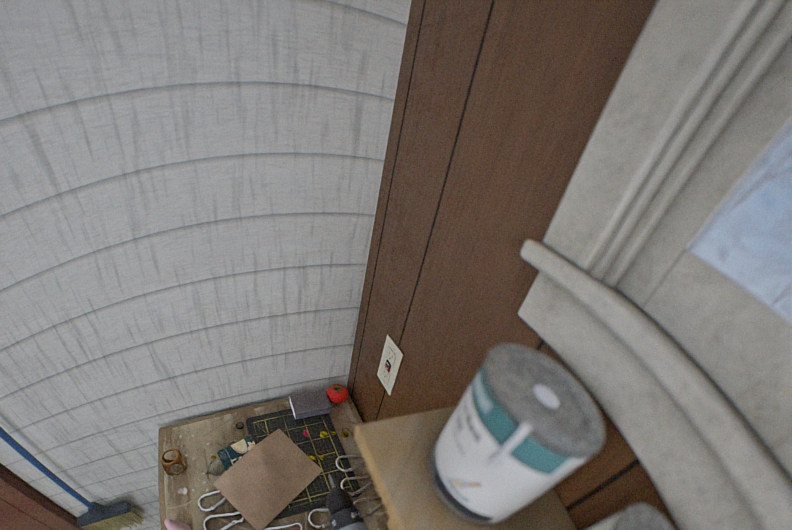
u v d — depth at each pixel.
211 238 0.405
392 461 0.278
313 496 0.664
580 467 0.244
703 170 0.068
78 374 0.505
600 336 0.179
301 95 0.233
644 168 0.085
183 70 0.163
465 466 0.216
